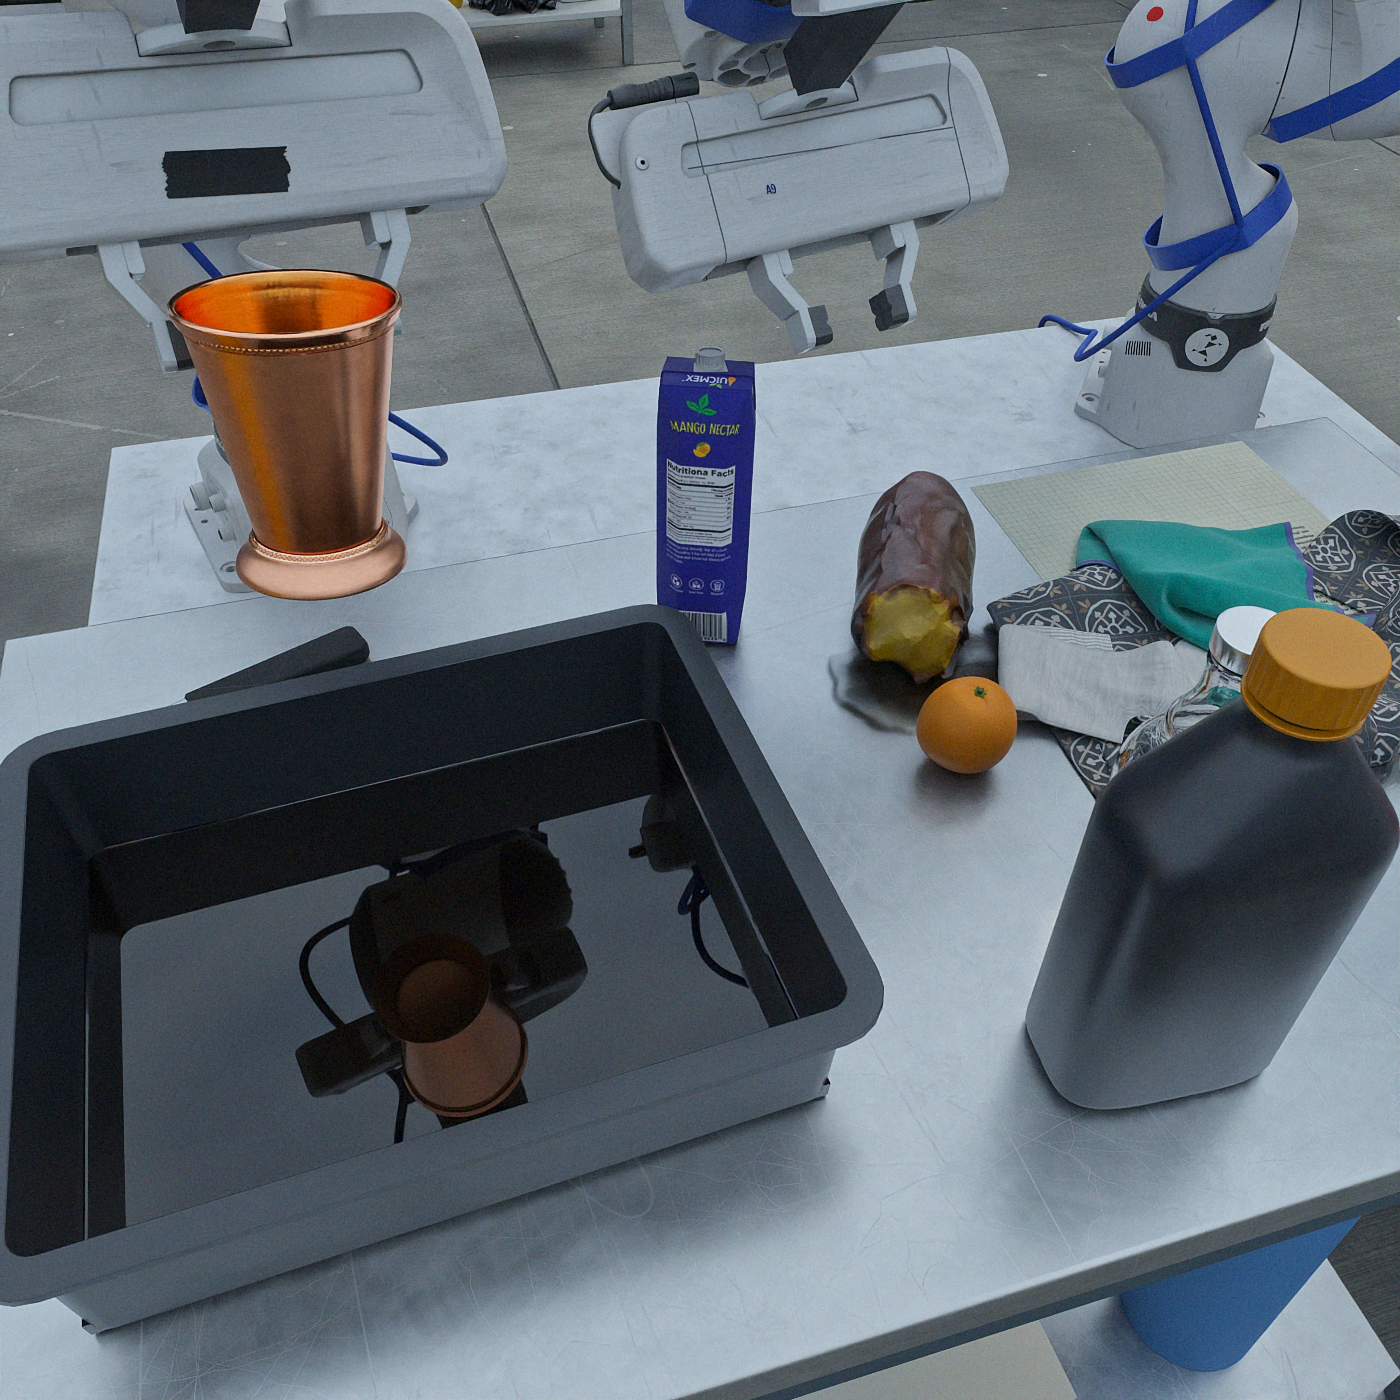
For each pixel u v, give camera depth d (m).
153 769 0.585
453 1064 0.521
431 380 2.567
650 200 0.567
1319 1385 1.013
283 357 0.431
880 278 2.911
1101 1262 0.473
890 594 0.680
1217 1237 0.490
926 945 0.576
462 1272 0.469
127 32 0.434
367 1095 0.510
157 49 0.435
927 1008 0.552
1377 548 0.792
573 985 0.549
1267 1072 0.530
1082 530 0.800
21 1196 0.425
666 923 0.573
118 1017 0.536
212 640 0.730
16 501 2.252
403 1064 0.521
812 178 0.593
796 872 0.512
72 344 2.673
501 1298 0.463
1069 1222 0.484
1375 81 0.966
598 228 3.108
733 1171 0.498
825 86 0.578
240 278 0.480
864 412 1.261
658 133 0.569
